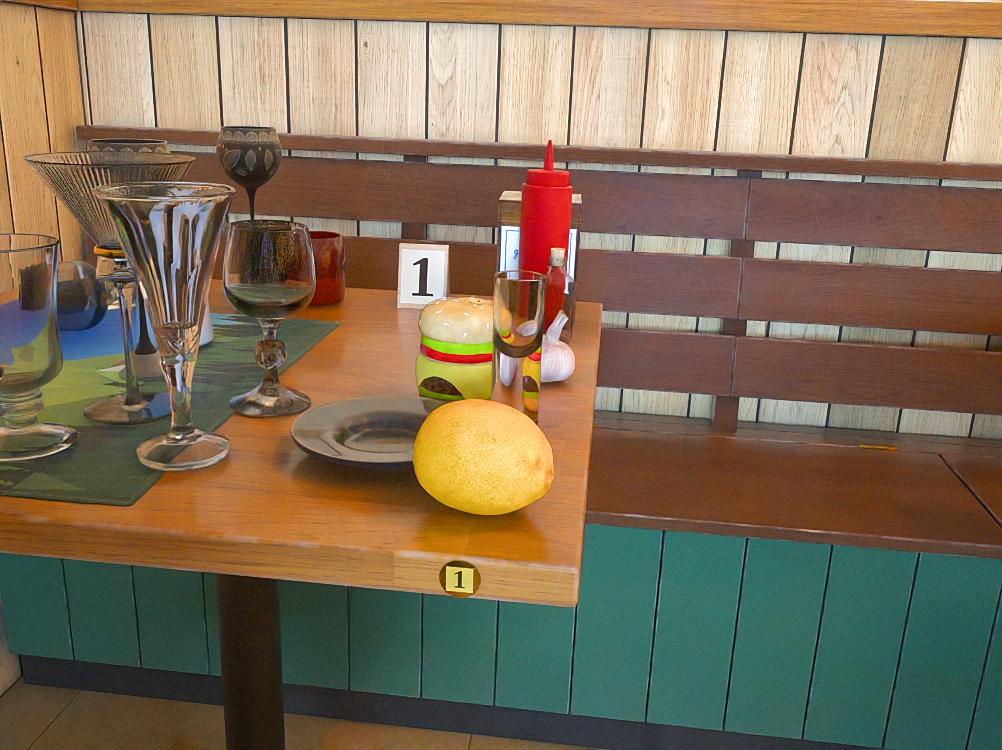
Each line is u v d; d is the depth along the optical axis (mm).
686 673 1386
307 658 1462
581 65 1543
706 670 1380
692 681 1388
